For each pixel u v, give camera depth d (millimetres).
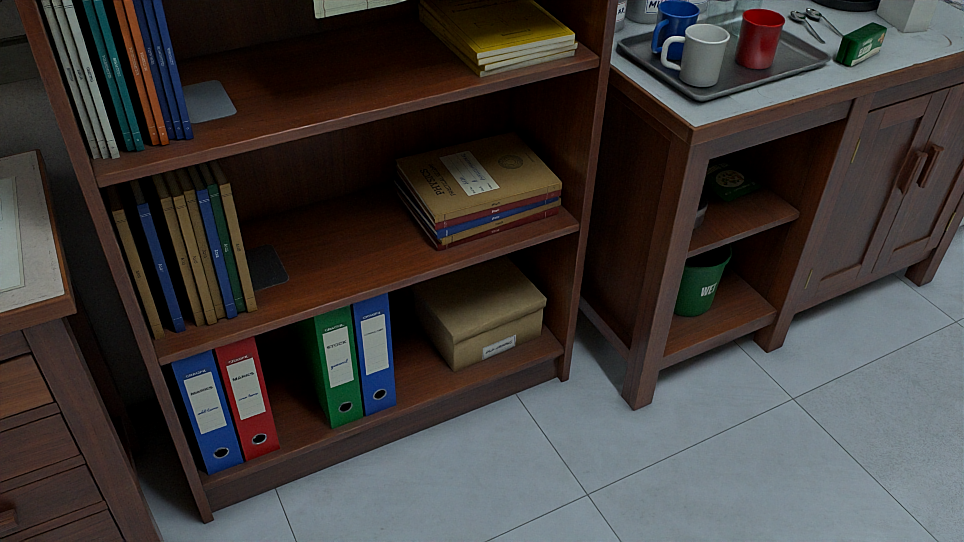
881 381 2070
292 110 1313
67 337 1208
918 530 1751
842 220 1915
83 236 1598
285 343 1959
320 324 1572
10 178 1345
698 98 1489
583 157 1631
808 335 2188
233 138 1248
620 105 1724
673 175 1564
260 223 1698
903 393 2042
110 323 1747
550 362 2005
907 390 2049
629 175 1771
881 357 2135
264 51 1464
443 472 1840
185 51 1431
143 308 1503
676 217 1599
